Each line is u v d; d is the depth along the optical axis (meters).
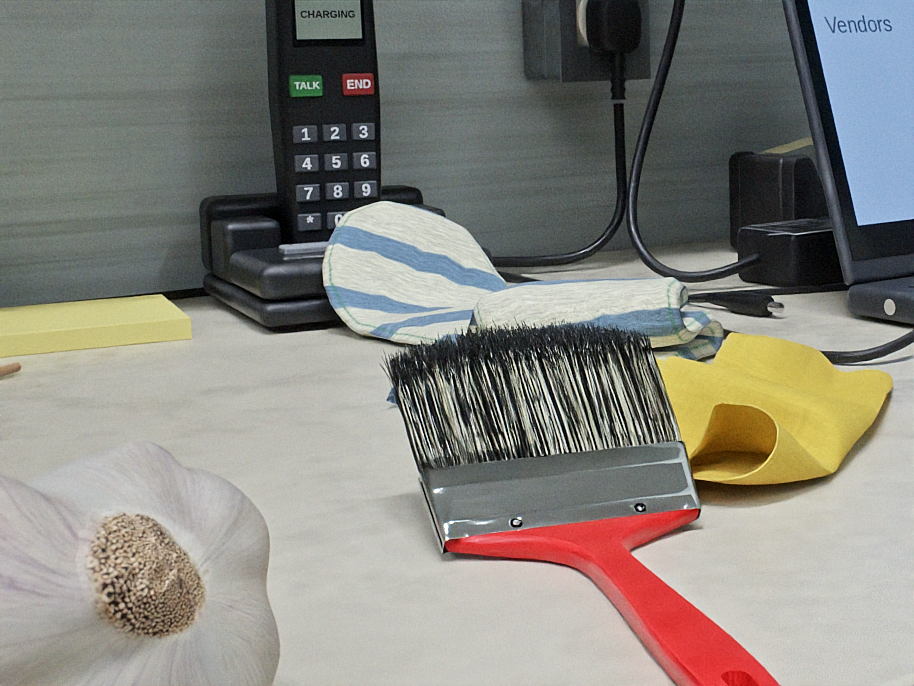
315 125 0.804
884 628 0.368
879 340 0.696
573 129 0.974
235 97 0.867
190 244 0.861
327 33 0.802
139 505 0.306
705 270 0.833
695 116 1.019
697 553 0.422
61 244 0.829
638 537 0.425
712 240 1.033
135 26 0.839
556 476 0.437
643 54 0.941
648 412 0.460
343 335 0.735
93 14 0.828
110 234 0.840
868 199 0.759
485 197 0.947
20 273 0.820
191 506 0.312
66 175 0.827
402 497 0.479
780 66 1.049
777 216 0.939
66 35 0.822
